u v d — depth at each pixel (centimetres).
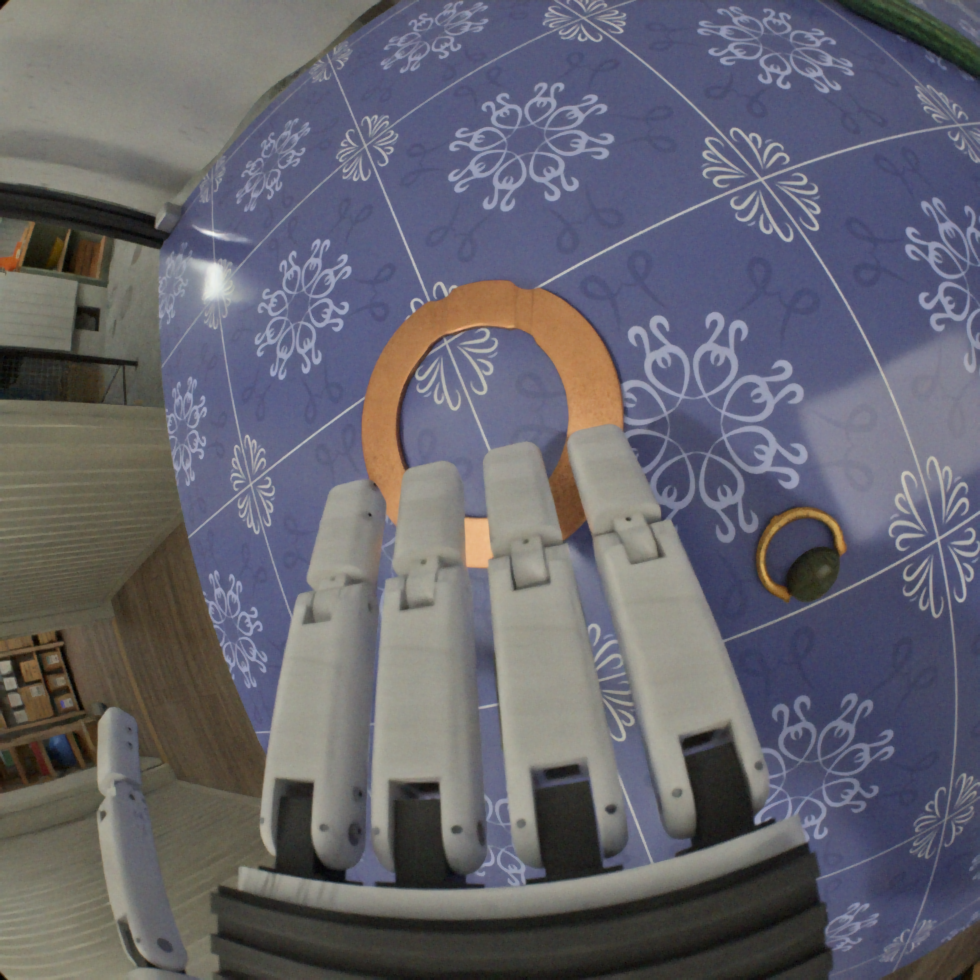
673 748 5.1
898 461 10.1
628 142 13.1
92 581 175.8
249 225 22.3
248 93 22.5
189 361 24.9
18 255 168.1
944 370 9.1
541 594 7.5
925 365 9.4
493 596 7.8
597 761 5.3
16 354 118.1
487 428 15.9
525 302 14.8
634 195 13.2
